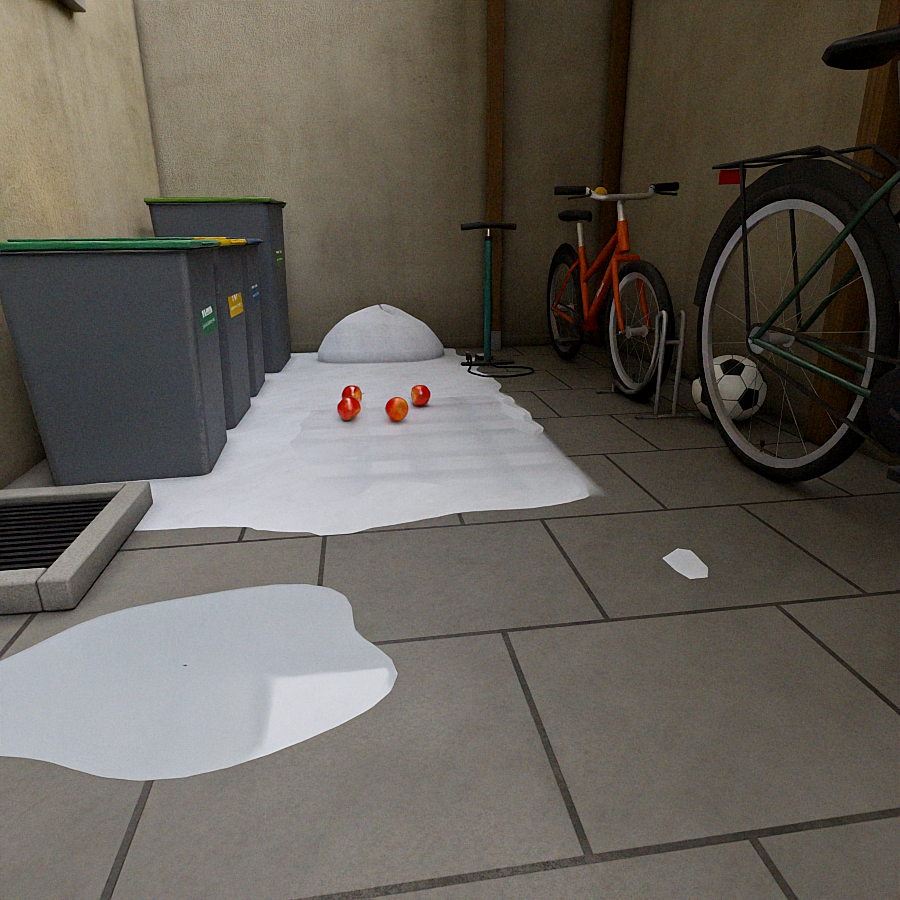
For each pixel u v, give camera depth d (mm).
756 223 1529
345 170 3061
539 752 743
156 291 1436
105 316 1435
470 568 1155
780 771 713
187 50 2812
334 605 1041
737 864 609
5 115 1657
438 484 1544
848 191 1239
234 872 606
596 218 3310
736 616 1002
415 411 2189
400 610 1028
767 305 2092
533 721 791
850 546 1221
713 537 1263
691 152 2503
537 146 3156
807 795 683
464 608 1032
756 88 2085
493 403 2283
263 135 2962
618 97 3051
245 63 2860
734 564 1159
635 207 3025
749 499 1441
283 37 2850
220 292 1853
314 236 3134
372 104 2988
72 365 1459
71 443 1520
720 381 1910
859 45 1111
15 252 1350
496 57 2918
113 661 908
